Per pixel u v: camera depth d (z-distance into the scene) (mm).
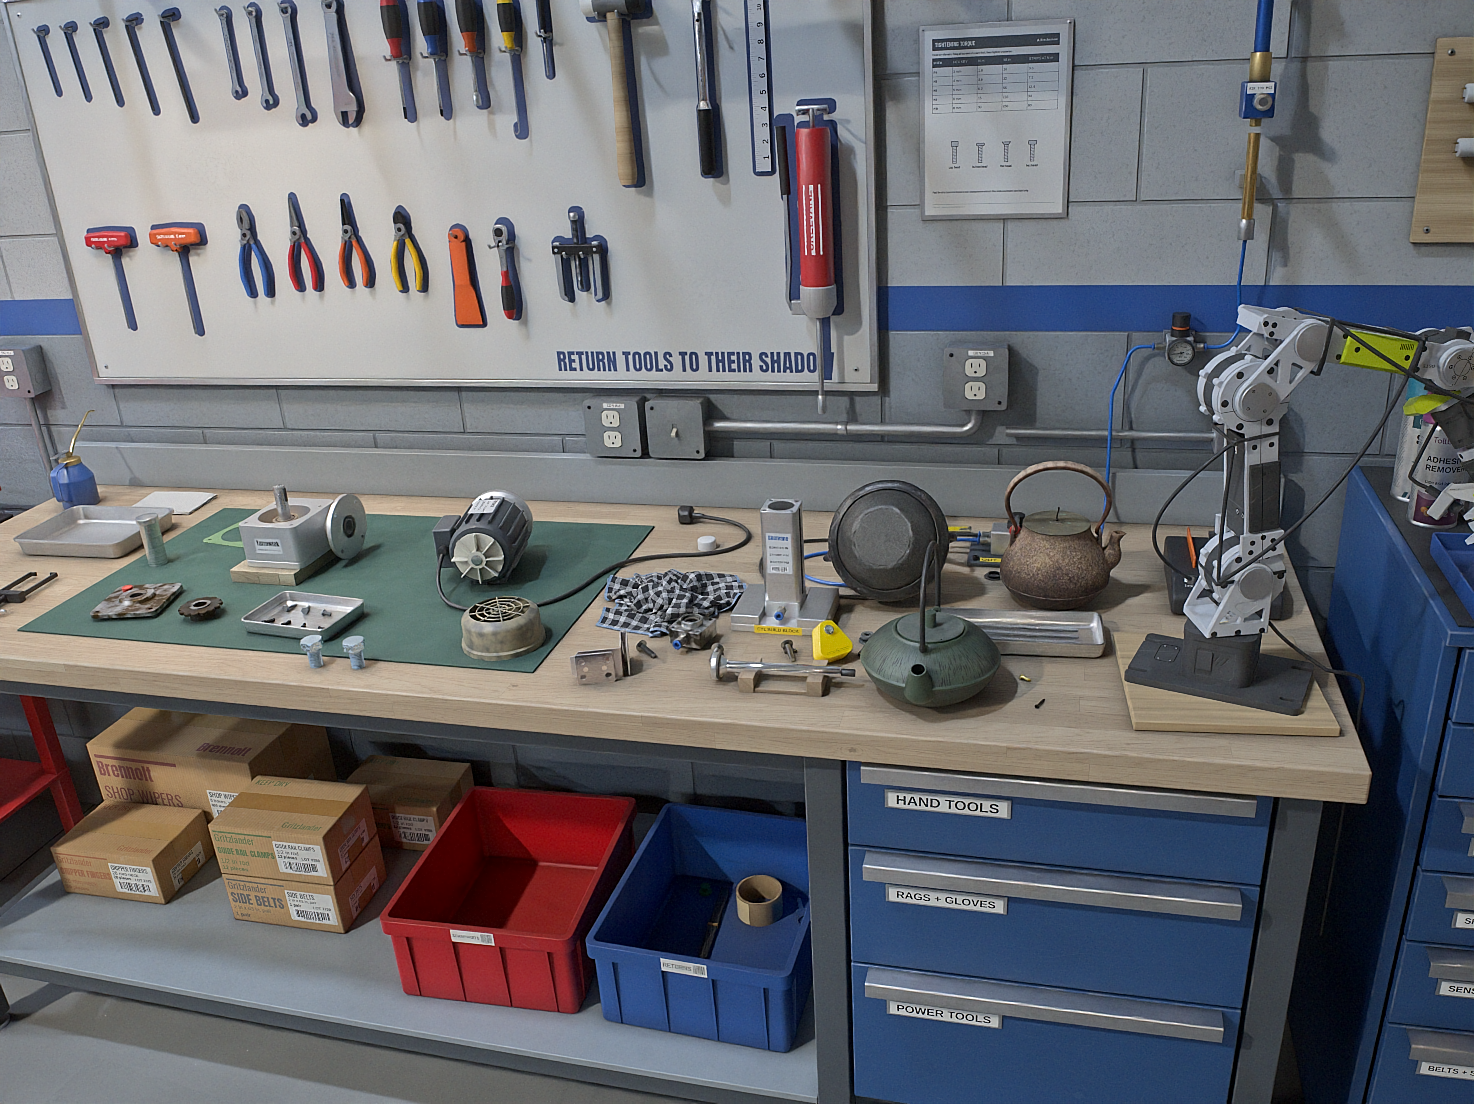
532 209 2107
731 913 2207
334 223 2213
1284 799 1420
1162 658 1552
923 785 1492
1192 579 1510
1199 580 1505
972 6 1821
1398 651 1605
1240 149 1805
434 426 2351
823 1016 1737
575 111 2020
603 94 1997
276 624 1798
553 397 2261
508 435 2318
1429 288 1813
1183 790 1416
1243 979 1527
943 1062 1708
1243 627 1453
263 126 2172
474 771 2674
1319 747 1384
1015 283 1968
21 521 2380
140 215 2310
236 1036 2279
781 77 1916
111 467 2539
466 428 2335
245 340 2362
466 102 2060
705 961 1858
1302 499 1988
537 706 1588
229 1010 2098
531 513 2034
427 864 2146
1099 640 1639
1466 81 1684
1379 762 1669
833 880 1634
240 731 2470
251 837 2170
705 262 2067
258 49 2105
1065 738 1437
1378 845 1649
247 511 2341
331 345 2317
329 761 2629
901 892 1605
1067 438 2048
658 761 2535
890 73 1889
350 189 2178
